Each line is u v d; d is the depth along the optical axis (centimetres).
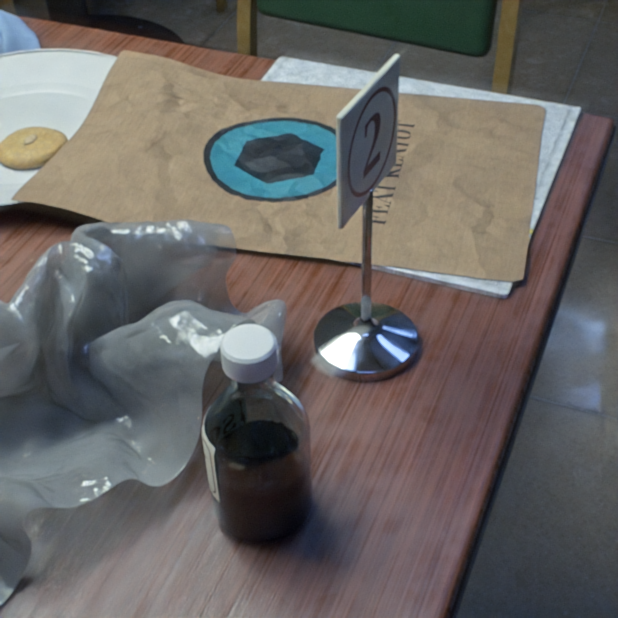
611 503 150.0
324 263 76.3
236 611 54.9
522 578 141.1
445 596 55.3
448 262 75.1
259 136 88.4
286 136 88.3
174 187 82.0
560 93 235.7
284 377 67.7
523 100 91.8
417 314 71.9
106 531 58.9
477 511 59.4
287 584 56.0
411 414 65.0
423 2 138.6
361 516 59.3
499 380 67.0
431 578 56.1
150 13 270.9
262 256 77.1
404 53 251.5
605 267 189.6
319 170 84.4
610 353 172.9
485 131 88.1
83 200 79.1
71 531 59.0
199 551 57.8
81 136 87.2
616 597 138.5
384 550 57.5
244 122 89.9
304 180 83.4
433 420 64.6
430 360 68.5
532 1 270.6
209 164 84.7
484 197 81.0
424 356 68.8
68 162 83.3
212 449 53.7
